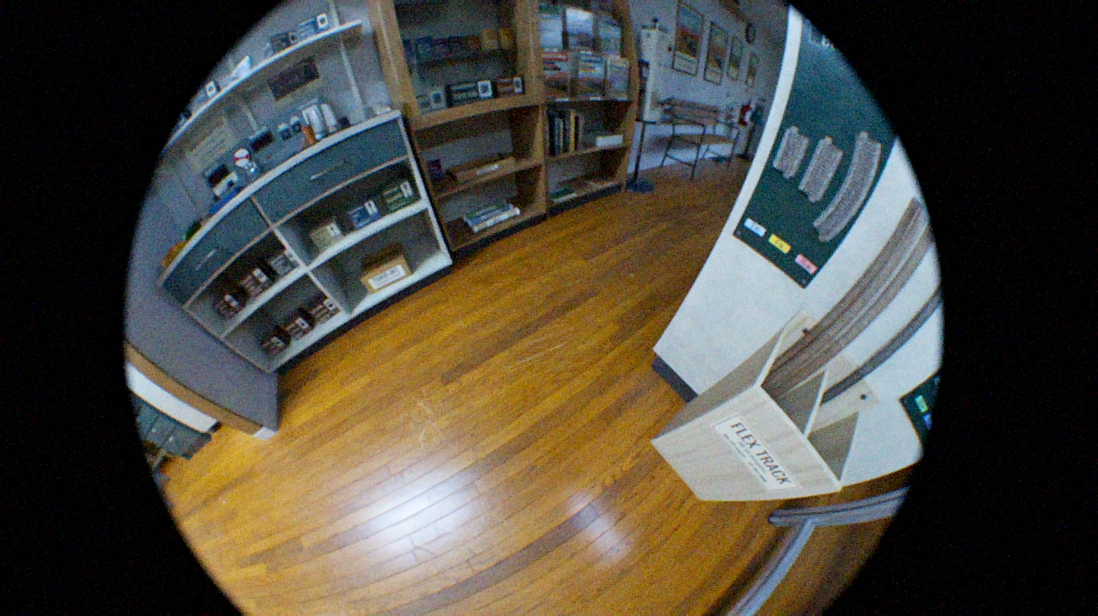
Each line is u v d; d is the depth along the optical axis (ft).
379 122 2.053
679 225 5.180
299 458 2.506
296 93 1.755
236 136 1.494
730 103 7.103
